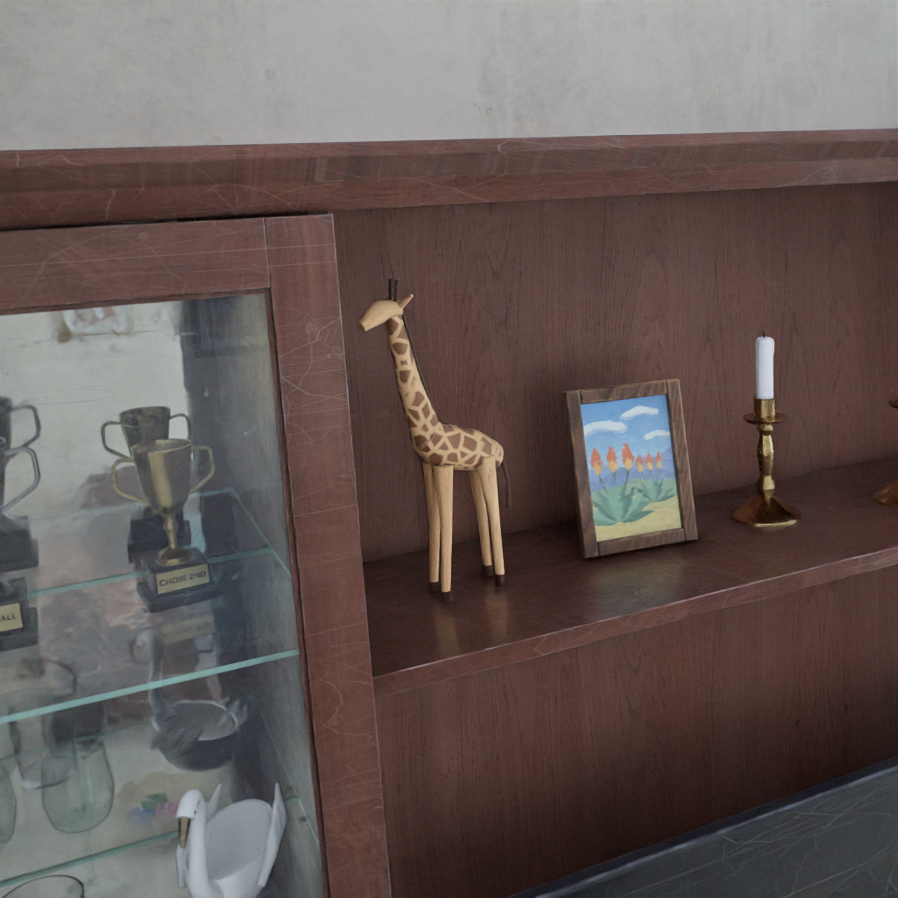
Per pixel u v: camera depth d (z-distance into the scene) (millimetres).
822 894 1327
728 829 1242
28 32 1079
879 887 1372
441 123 1287
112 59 1117
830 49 1528
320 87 1217
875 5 1552
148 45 1130
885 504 1381
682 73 1425
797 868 1300
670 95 1422
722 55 1449
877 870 1365
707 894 1241
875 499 1403
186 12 1142
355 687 911
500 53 1307
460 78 1289
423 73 1268
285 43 1192
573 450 1229
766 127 1499
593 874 1170
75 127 1111
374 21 1233
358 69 1233
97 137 1122
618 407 1259
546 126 1349
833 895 1336
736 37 1455
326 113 1224
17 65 1079
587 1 1348
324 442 866
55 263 759
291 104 1205
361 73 1235
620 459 1256
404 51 1254
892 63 1582
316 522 873
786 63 1498
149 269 787
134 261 782
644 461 1267
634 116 1403
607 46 1370
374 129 1252
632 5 1377
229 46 1167
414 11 1252
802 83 1515
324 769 909
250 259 819
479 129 1310
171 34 1139
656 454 1272
